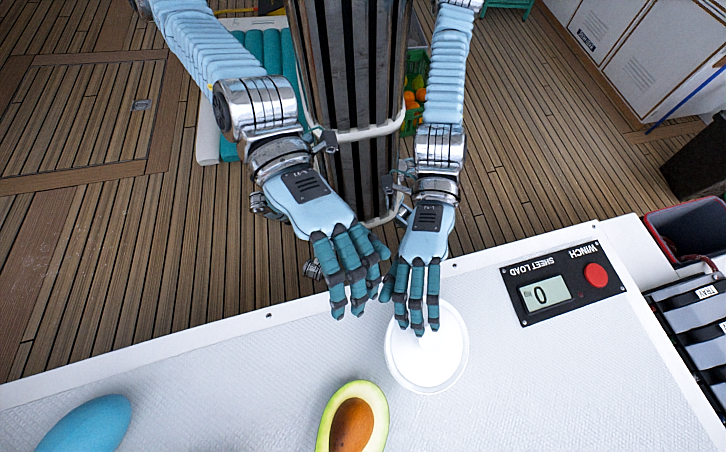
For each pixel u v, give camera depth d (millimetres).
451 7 582
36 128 1434
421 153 444
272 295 1187
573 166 1720
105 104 1546
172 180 1380
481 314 470
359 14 560
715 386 463
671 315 508
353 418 344
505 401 415
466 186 1561
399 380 360
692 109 1910
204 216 1313
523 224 1488
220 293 1168
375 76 689
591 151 1797
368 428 346
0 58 1615
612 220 641
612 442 408
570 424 412
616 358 461
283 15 2027
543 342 460
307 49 601
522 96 1971
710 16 1482
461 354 386
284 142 316
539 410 415
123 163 1394
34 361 1014
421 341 363
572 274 518
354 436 337
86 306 1101
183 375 388
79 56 1686
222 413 374
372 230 1377
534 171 1666
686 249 840
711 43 1492
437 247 367
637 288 524
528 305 479
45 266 1151
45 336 1048
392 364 370
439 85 499
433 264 360
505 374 432
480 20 2370
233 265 1225
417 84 1813
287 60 1750
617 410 427
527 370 438
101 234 1228
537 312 475
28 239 1192
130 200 1310
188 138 1503
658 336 487
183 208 1320
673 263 656
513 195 1568
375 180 980
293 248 1290
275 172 309
